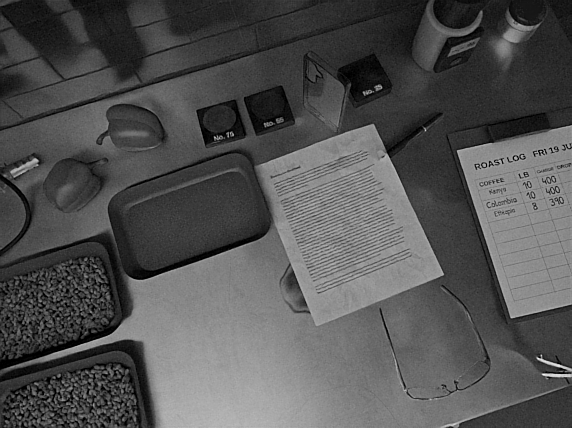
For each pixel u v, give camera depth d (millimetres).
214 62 865
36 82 769
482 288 765
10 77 739
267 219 780
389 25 877
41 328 764
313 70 862
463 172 805
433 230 789
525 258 768
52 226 814
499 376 734
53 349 761
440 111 835
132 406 735
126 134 770
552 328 747
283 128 839
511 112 830
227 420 734
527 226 779
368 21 880
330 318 762
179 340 764
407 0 864
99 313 768
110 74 807
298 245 790
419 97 843
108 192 824
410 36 870
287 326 762
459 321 755
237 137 824
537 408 1556
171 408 741
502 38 863
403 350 748
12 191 830
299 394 739
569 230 775
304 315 765
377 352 749
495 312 756
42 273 785
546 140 811
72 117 858
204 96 858
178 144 839
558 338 743
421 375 739
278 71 864
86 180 766
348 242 788
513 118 828
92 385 744
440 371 739
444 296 764
